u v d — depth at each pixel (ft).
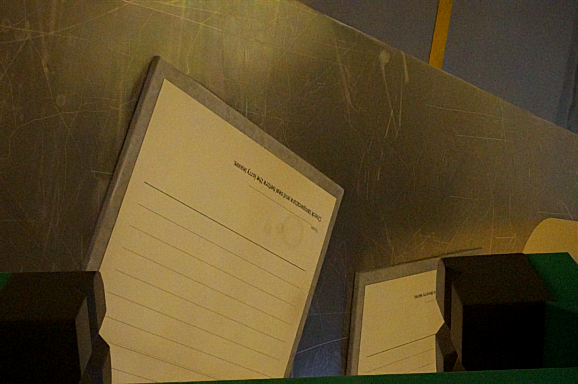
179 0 1.409
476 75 9.136
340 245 1.829
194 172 1.459
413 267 2.037
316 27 1.682
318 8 7.024
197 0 1.439
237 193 1.546
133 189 1.363
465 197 2.218
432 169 2.077
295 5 1.628
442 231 2.150
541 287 0.355
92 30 1.287
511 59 9.697
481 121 2.234
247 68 1.549
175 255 1.449
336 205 1.777
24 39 1.203
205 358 1.534
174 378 1.482
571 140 2.690
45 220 1.265
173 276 1.451
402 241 2.014
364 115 1.839
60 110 1.262
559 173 2.651
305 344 1.778
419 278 2.061
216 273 1.529
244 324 1.603
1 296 0.363
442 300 0.386
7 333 0.343
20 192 1.228
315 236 1.734
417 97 1.988
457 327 0.355
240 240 1.566
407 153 1.985
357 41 1.788
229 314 1.568
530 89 10.154
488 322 0.345
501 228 2.395
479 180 2.264
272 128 1.620
